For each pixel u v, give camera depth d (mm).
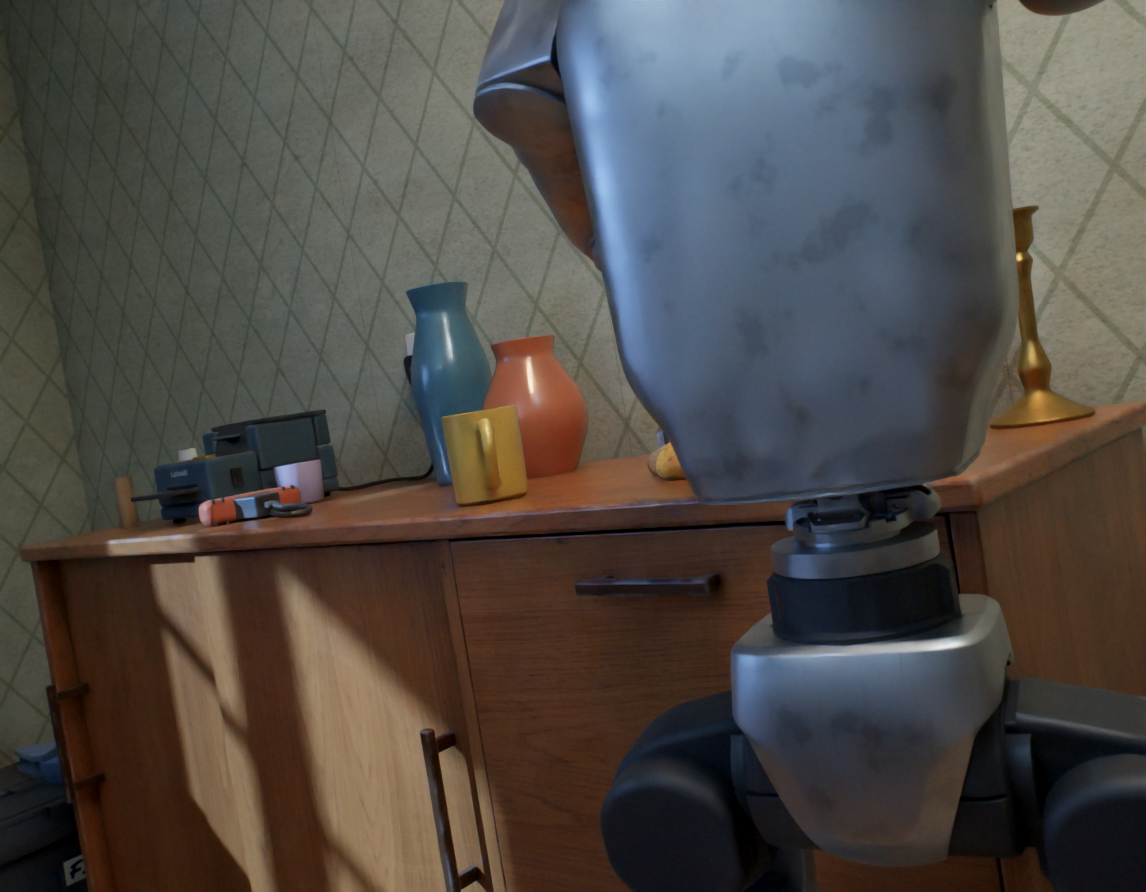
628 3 518
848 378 497
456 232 1672
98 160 2329
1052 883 507
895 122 472
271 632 1302
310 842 1306
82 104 2341
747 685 545
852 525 537
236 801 1447
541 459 1346
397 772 1181
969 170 469
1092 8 1072
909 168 473
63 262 2486
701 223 514
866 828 521
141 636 1556
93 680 1671
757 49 491
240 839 1453
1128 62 1058
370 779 1214
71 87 2362
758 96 493
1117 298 1091
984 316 475
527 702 1025
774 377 511
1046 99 1110
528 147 640
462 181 1650
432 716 1131
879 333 488
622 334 548
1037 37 1108
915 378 484
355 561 1180
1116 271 1089
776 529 829
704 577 845
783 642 546
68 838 2008
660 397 540
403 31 1689
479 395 1486
